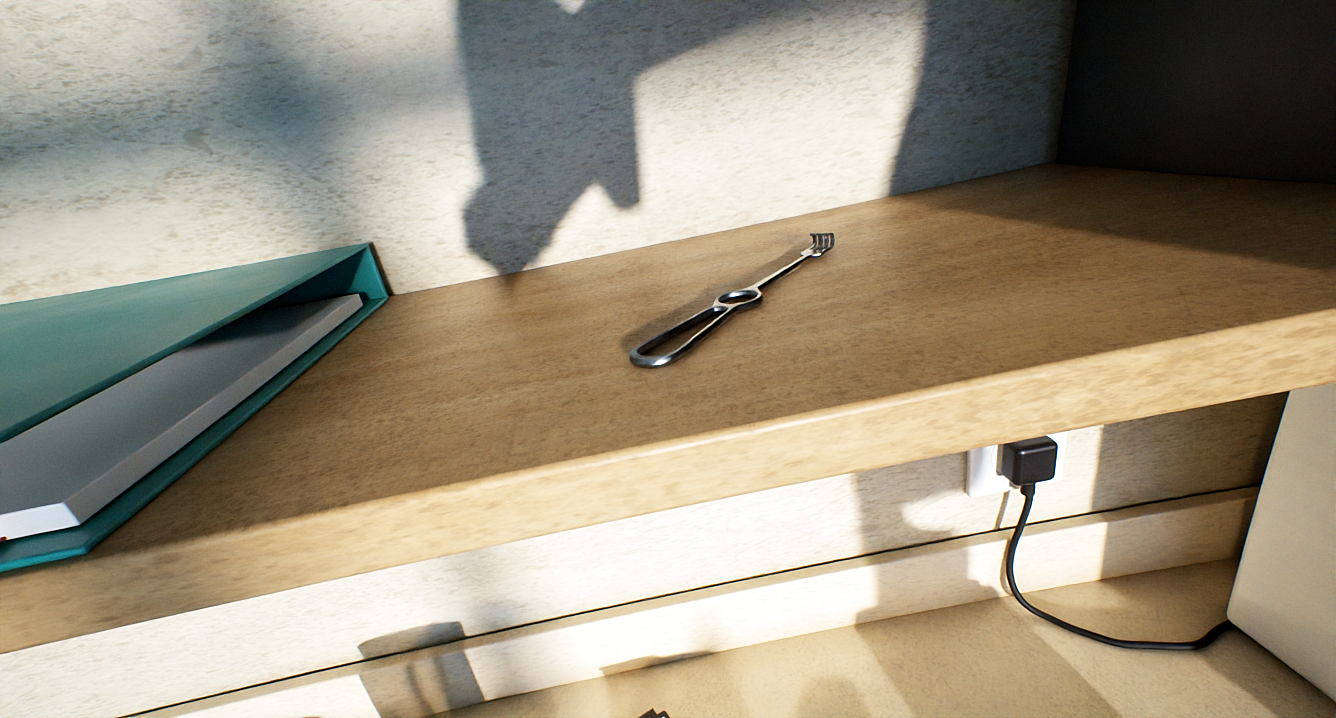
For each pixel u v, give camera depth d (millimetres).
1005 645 551
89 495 197
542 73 392
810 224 406
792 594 573
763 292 293
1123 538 577
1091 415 188
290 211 413
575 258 442
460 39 381
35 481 207
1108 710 489
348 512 180
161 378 295
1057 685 512
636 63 394
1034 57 415
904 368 196
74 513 191
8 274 417
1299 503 453
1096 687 506
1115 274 234
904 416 183
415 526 183
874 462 189
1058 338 195
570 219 430
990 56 412
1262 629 503
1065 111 412
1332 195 267
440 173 411
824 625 593
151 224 410
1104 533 573
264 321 372
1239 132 310
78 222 407
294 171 403
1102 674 515
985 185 412
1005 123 430
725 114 411
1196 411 546
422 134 400
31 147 388
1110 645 536
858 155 430
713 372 219
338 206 414
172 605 187
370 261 413
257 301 282
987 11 401
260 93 384
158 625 542
